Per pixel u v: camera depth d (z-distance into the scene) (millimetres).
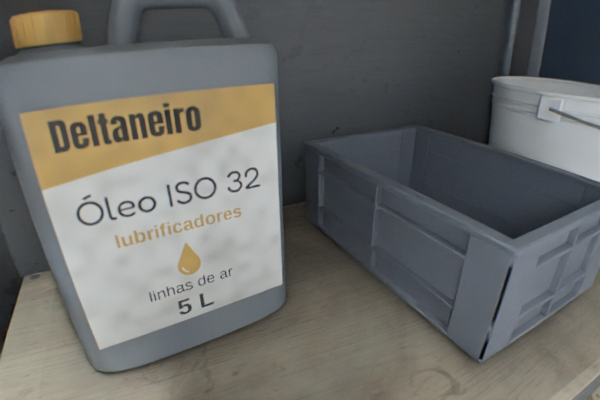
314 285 388
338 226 447
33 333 319
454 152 482
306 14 508
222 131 244
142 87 208
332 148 478
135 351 274
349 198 410
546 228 252
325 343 315
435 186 526
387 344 312
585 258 327
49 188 201
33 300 362
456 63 666
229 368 291
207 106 232
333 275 403
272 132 264
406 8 573
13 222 374
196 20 449
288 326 334
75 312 248
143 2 236
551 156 436
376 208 360
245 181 268
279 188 298
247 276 303
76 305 244
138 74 204
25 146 192
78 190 210
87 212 218
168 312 276
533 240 238
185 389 272
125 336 263
